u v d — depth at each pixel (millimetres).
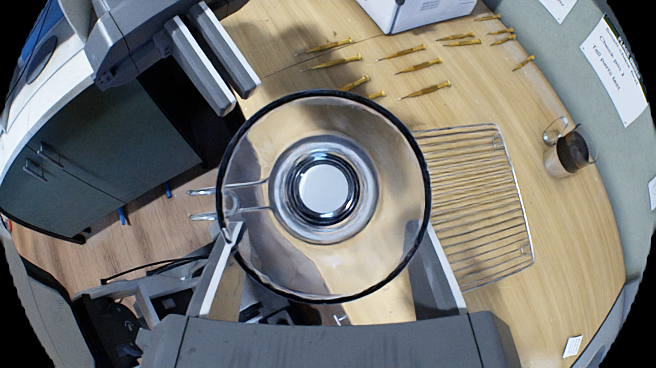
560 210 473
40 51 514
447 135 465
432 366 62
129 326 412
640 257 368
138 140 865
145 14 120
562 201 478
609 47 339
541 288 428
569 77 508
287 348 69
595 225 468
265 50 530
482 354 63
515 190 478
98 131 709
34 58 508
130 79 162
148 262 1243
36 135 523
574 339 387
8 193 531
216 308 96
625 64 307
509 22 599
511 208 468
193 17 144
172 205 1330
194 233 1301
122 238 1263
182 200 1340
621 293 418
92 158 782
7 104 430
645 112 287
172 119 928
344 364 65
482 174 483
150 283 486
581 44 424
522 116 525
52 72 501
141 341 77
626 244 446
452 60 550
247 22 551
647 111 274
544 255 446
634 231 408
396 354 67
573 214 472
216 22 146
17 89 489
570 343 385
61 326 207
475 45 570
